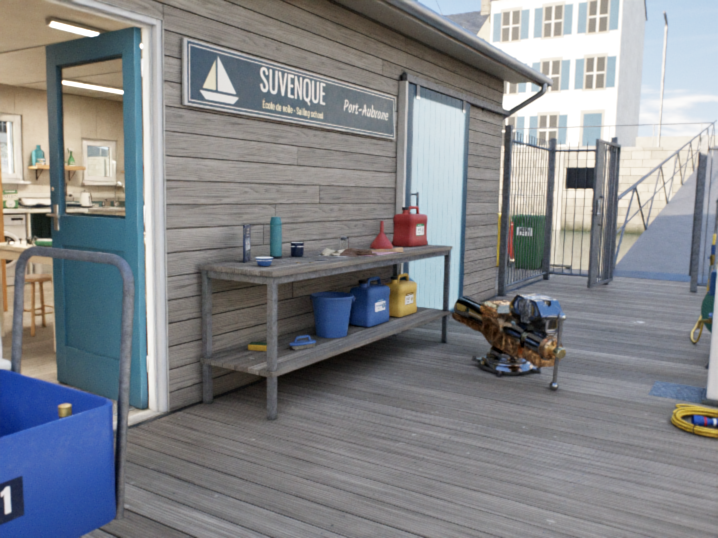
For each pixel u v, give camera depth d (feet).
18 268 6.146
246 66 12.278
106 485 5.182
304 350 12.496
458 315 16.029
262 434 10.429
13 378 5.973
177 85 10.987
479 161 22.880
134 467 9.083
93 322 12.127
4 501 4.457
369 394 12.633
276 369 11.050
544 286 28.343
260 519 7.720
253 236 12.953
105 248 11.622
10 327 17.919
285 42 13.316
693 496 8.542
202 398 12.093
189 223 11.475
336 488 8.608
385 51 16.772
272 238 12.776
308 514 7.867
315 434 10.475
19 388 5.936
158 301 11.136
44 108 27.961
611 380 13.917
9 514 4.495
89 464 5.030
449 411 11.731
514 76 23.488
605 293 26.624
